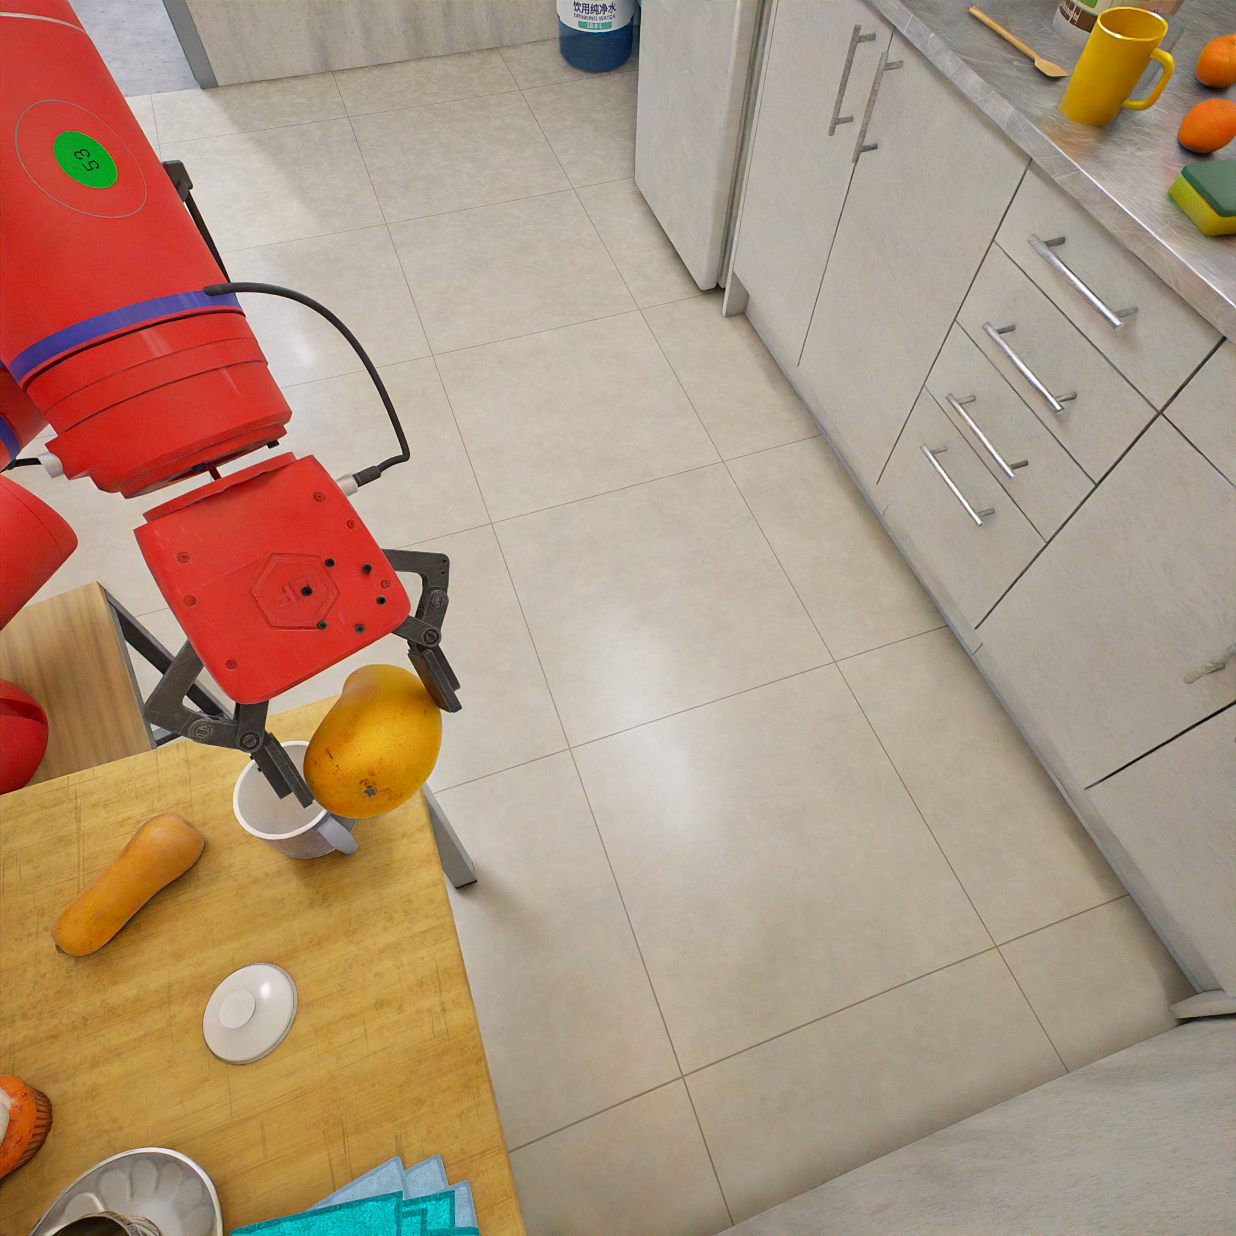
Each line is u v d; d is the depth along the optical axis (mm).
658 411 2057
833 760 1581
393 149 2620
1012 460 1333
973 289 1310
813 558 1830
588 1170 1239
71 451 353
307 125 2674
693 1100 1287
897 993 1372
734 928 1418
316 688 1641
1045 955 1408
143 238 335
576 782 1548
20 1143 610
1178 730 1178
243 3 2622
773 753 1586
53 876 751
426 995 704
